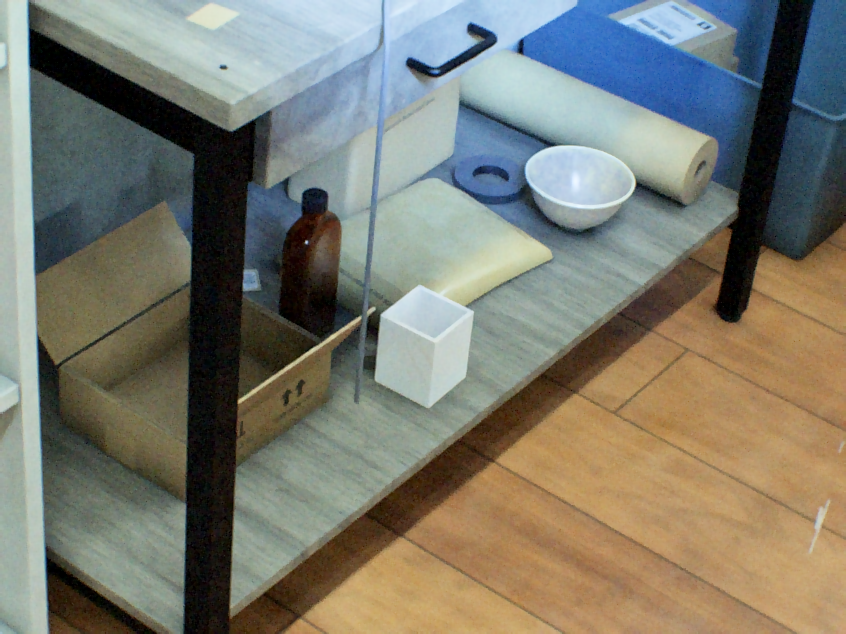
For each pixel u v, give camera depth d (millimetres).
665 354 2929
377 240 2677
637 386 2866
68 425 2394
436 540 2585
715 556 2605
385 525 2599
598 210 2726
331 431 2437
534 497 2665
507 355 2581
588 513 2649
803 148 3025
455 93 2861
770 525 2660
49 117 2499
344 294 2620
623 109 2887
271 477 2363
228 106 1702
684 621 2508
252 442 2376
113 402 2315
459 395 2511
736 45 3494
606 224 2831
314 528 2303
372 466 2394
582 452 2744
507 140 2980
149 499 2316
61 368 2352
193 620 2119
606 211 2738
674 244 2808
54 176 2556
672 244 2807
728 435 2798
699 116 3121
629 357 2916
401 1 1859
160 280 2474
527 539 2601
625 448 2758
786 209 3102
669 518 2655
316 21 1817
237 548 2266
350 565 2536
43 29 1810
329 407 2471
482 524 2616
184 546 2261
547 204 2742
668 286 3061
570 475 2705
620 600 2528
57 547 2242
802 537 2647
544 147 2974
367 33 1817
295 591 2492
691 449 2768
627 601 2528
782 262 3137
